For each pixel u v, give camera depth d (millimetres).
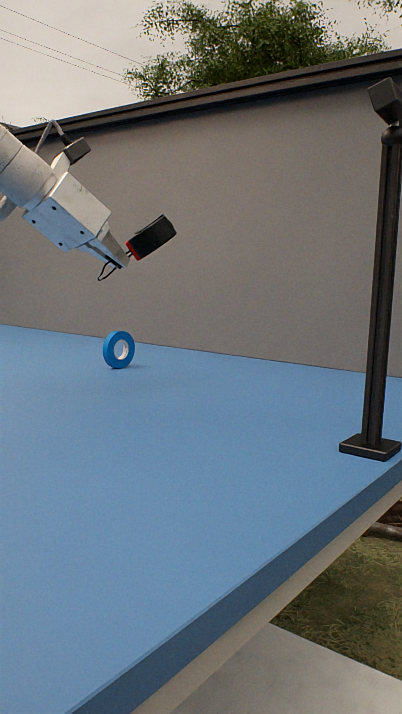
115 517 495
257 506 528
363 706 1170
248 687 1219
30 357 1357
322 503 539
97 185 1734
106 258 895
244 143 1407
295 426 811
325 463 654
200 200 1506
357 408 933
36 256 1949
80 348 1536
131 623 346
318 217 1309
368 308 1260
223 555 434
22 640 326
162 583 392
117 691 301
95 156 1727
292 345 1385
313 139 1296
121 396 970
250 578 407
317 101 1281
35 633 333
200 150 1490
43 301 1950
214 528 480
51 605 361
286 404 947
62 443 700
